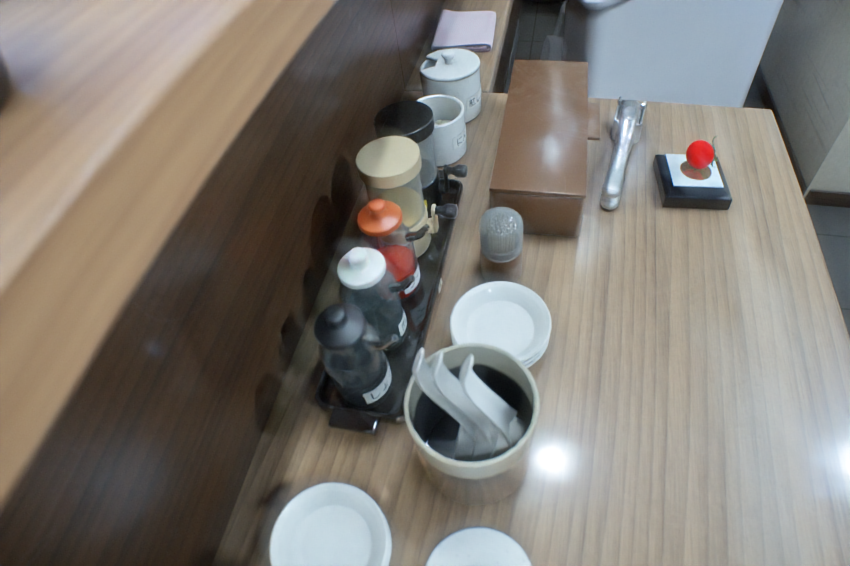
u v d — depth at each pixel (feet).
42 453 0.790
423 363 1.115
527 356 1.445
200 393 1.210
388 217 1.514
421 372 1.118
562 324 1.627
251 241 1.372
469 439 1.241
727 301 1.594
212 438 1.271
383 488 1.383
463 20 2.918
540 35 8.329
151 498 1.058
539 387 1.507
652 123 2.183
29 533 0.775
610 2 4.485
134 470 1.003
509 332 1.549
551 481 1.336
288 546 1.232
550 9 8.897
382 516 1.226
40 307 0.344
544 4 9.049
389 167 1.553
